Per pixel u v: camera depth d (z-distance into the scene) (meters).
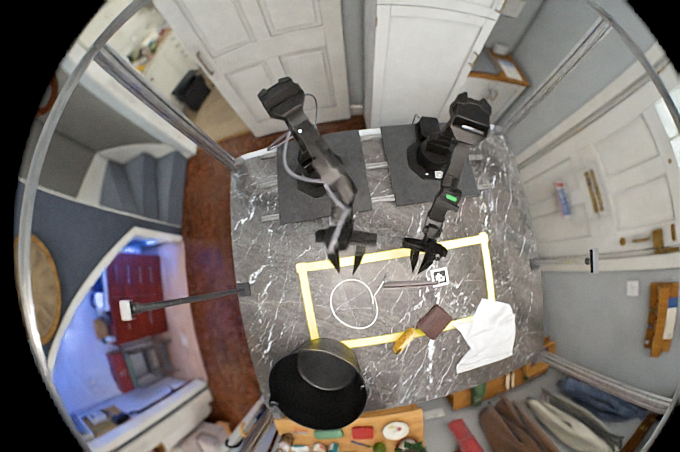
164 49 1.192
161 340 1.589
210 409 1.507
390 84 1.107
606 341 0.693
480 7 0.522
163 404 0.957
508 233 0.866
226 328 1.645
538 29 0.703
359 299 0.831
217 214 1.766
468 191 0.858
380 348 0.808
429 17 0.626
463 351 0.805
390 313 0.825
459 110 0.432
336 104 1.636
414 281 0.803
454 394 1.132
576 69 0.615
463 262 0.850
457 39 0.750
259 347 0.801
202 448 1.037
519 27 0.801
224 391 1.562
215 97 1.938
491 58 1.017
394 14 0.617
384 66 0.949
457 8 0.554
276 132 1.862
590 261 0.509
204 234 1.743
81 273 0.564
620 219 0.659
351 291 0.834
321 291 0.833
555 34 0.604
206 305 1.666
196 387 1.398
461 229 0.866
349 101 1.696
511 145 1.507
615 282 0.686
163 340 1.591
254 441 0.524
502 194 0.887
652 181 0.395
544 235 1.360
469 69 0.959
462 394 1.131
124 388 0.804
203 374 1.567
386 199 0.856
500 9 0.486
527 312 0.823
